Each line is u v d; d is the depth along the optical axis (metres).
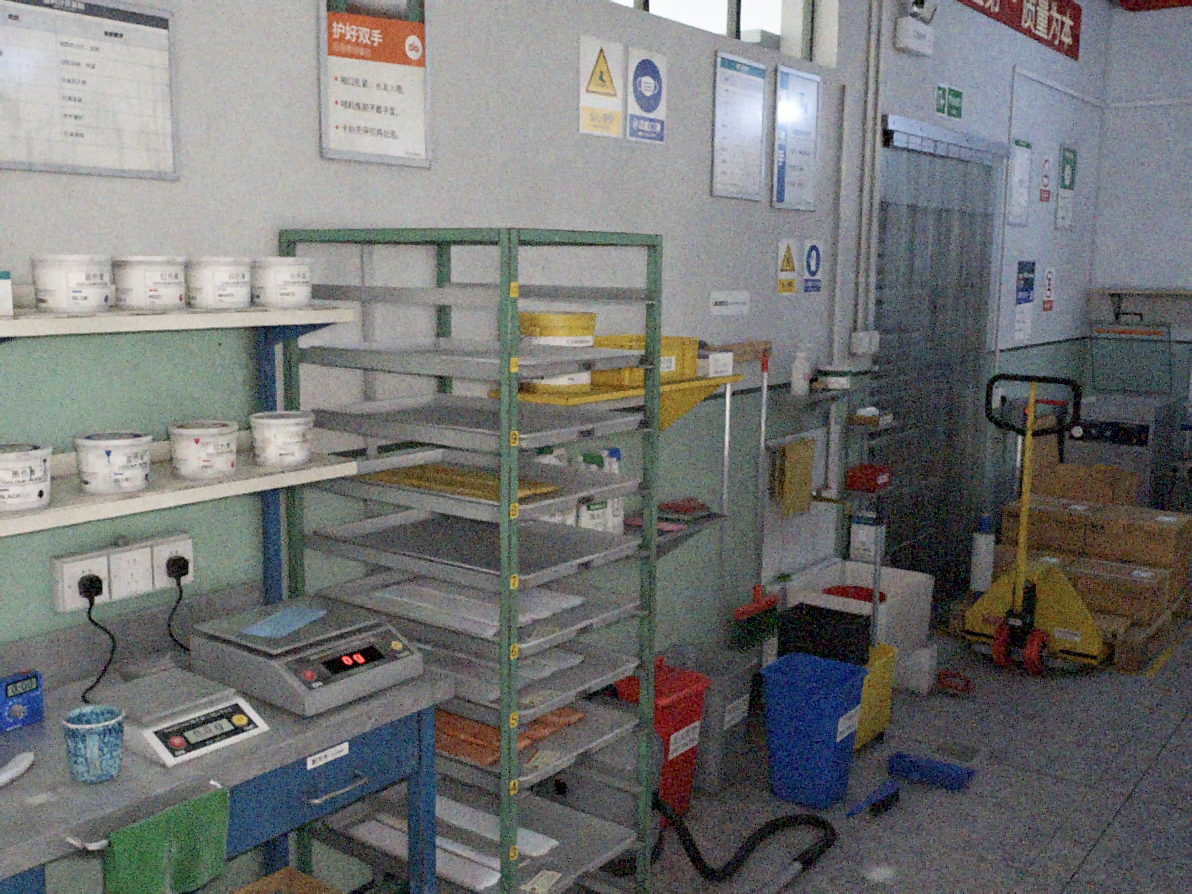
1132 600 5.015
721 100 3.809
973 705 4.465
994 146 5.751
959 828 3.488
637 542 2.539
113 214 2.189
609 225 3.409
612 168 3.393
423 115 2.777
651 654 2.624
